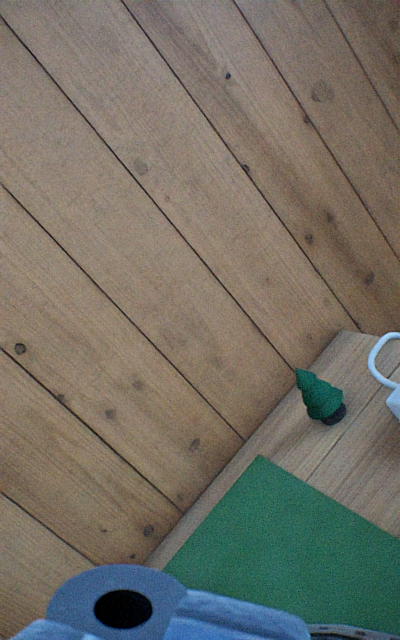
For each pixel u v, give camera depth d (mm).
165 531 686
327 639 446
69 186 586
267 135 677
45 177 574
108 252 612
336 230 739
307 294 732
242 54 650
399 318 807
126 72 596
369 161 748
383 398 610
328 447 611
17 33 546
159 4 601
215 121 646
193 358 673
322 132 711
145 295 637
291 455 640
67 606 62
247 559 567
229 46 642
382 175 761
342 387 669
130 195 615
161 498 678
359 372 668
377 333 792
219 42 636
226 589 557
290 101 685
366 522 507
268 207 691
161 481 675
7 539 604
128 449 651
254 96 663
